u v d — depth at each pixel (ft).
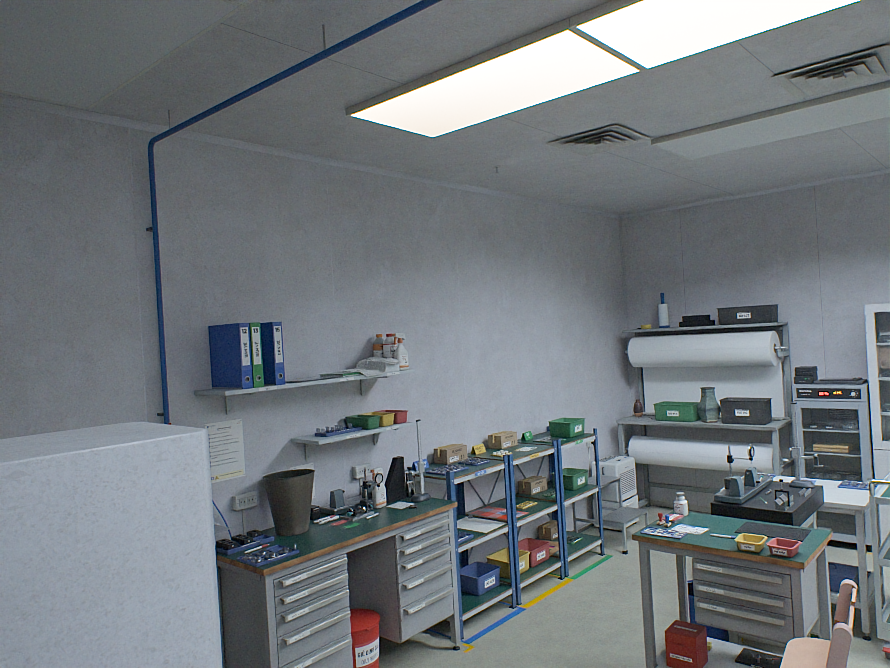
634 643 12.591
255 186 11.896
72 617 2.517
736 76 9.937
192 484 2.879
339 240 13.275
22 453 2.584
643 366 20.948
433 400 15.104
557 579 15.996
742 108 11.497
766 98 11.039
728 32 8.109
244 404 11.535
